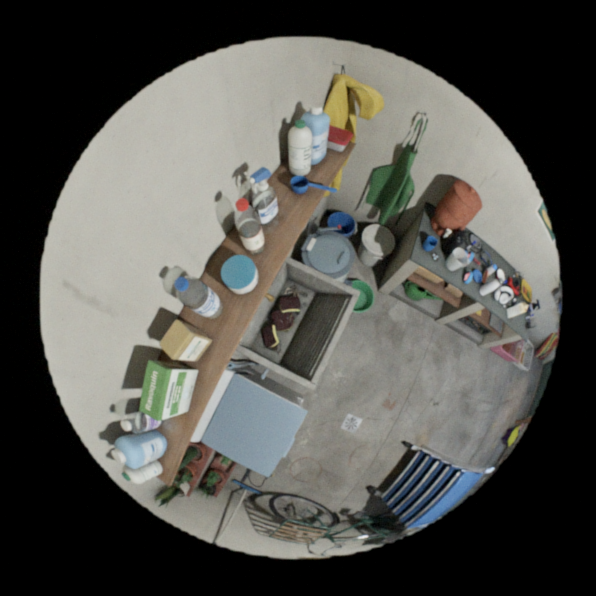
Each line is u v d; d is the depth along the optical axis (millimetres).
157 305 638
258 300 792
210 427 1212
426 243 1472
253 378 1506
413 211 1842
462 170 1171
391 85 856
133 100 163
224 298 793
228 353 747
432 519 773
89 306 365
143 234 465
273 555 660
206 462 1390
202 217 663
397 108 1026
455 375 2117
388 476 1844
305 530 1130
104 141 194
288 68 508
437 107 826
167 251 583
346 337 2227
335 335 1374
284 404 1261
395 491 1543
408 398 2072
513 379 2052
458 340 2213
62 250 229
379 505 1726
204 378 724
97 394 434
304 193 903
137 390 658
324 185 915
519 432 1547
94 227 306
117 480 428
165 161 406
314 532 1135
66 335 292
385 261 2426
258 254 833
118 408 553
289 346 1628
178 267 667
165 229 534
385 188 1768
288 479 1857
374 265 2384
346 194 2096
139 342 606
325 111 967
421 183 1522
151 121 284
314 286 1635
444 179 1351
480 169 1044
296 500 1780
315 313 1612
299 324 1678
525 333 1371
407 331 2242
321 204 2108
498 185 1026
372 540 1130
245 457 1169
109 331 459
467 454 1831
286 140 870
